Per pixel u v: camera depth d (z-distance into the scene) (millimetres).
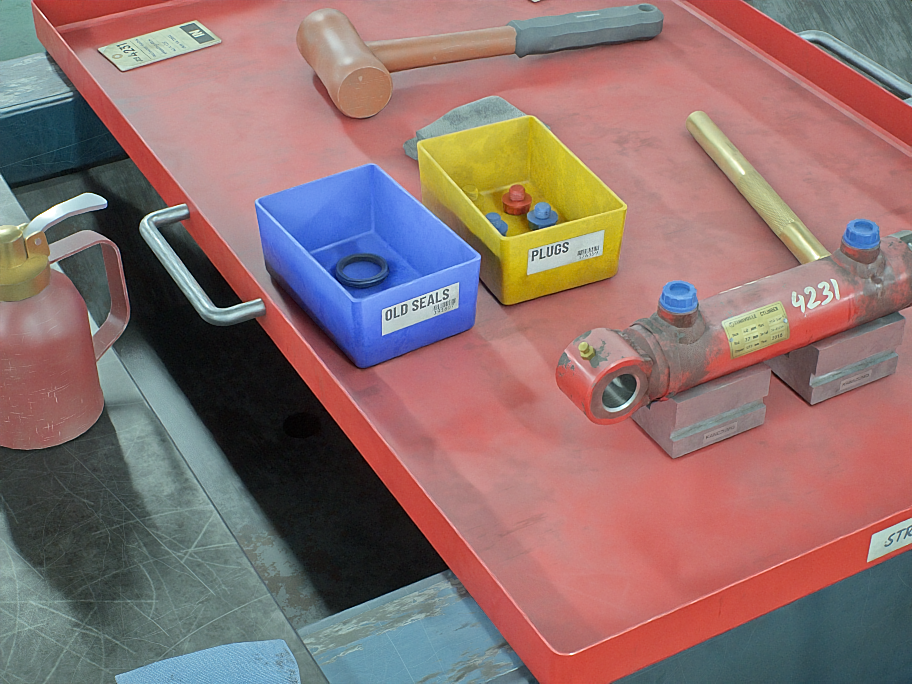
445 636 924
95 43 1504
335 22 1420
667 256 1224
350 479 1258
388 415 1077
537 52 1464
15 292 986
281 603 1154
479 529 990
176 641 907
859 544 942
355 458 1277
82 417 1042
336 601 1155
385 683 897
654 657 900
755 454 1045
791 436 1059
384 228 1225
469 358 1125
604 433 1061
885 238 1091
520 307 1173
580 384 990
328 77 1373
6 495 1003
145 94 1426
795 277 1051
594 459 1041
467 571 937
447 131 1340
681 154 1343
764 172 1320
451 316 1128
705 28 1525
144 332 1409
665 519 997
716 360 1016
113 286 1077
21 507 994
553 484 1022
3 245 980
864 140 1360
